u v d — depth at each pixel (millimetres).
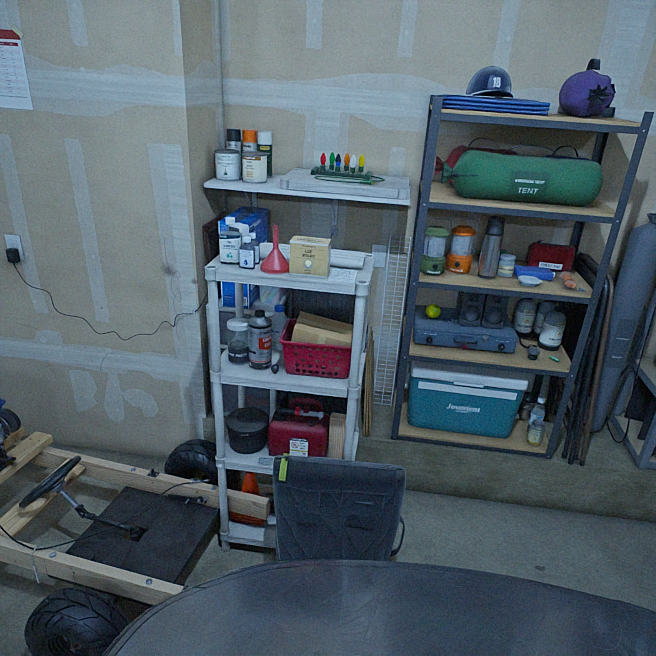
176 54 1964
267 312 2426
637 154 1934
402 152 2442
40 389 2732
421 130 2391
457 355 2406
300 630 1127
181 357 2541
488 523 2548
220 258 1785
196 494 2254
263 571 1312
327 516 1843
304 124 2441
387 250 2651
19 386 2740
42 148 2180
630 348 2720
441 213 2540
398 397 2507
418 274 2233
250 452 2116
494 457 2568
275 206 2624
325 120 2422
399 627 1147
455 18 2190
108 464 2334
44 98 2091
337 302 2404
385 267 2691
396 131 2406
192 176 2178
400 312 2788
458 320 2491
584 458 2505
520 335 2619
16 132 2164
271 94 2402
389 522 1855
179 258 2319
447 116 1959
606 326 2209
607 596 2217
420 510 2598
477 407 2546
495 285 2225
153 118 2074
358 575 1306
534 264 2442
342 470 1807
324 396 2606
